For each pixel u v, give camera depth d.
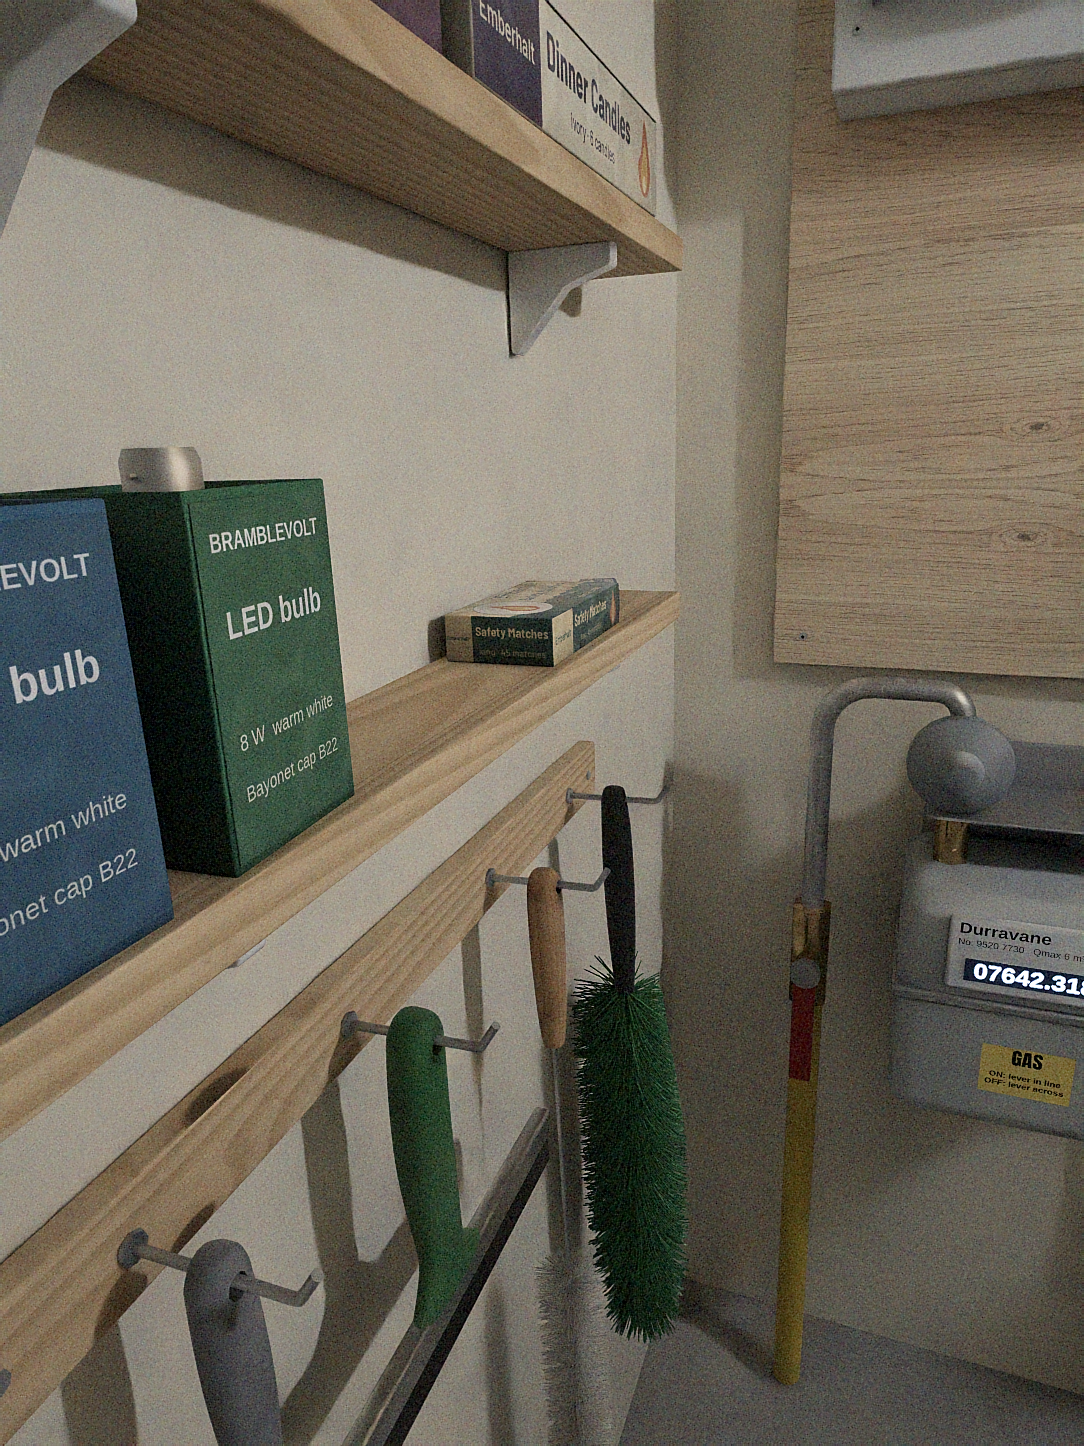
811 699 0.988
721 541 0.974
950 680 0.932
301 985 0.415
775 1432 1.078
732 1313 1.225
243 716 0.253
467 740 0.376
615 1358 1.025
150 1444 0.347
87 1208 0.297
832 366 0.873
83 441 0.285
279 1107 0.381
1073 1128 0.836
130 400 0.301
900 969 0.865
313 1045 0.401
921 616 0.907
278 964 0.398
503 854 0.581
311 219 0.380
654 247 0.568
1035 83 0.735
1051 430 0.824
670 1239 0.760
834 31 0.729
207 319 0.330
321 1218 0.445
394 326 0.445
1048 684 0.900
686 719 1.045
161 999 0.227
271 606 0.262
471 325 0.519
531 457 0.612
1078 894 0.815
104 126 0.284
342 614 0.423
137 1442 0.341
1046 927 0.789
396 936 0.462
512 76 0.365
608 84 0.467
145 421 0.307
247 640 0.253
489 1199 0.492
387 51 0.286
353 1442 0.374
